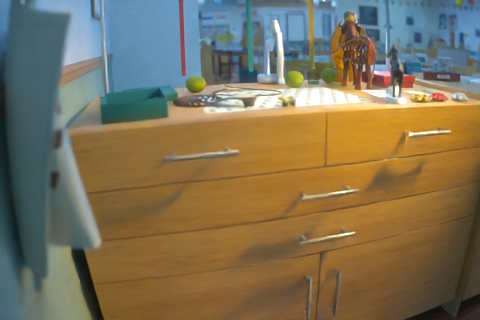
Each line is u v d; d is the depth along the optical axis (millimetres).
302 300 1140
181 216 963
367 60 1297
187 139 912
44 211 517
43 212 517
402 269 1217
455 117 1097
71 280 868
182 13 1371
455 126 1107
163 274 997
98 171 878
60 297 743
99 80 1807
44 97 489
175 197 945
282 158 986
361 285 1186
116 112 916
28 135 497
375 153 1053
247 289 1076
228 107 1057
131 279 978
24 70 478
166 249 978
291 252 1075
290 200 1026
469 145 1146
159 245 970
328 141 1005
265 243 1045
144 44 2443
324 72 1510
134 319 1017
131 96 1142
